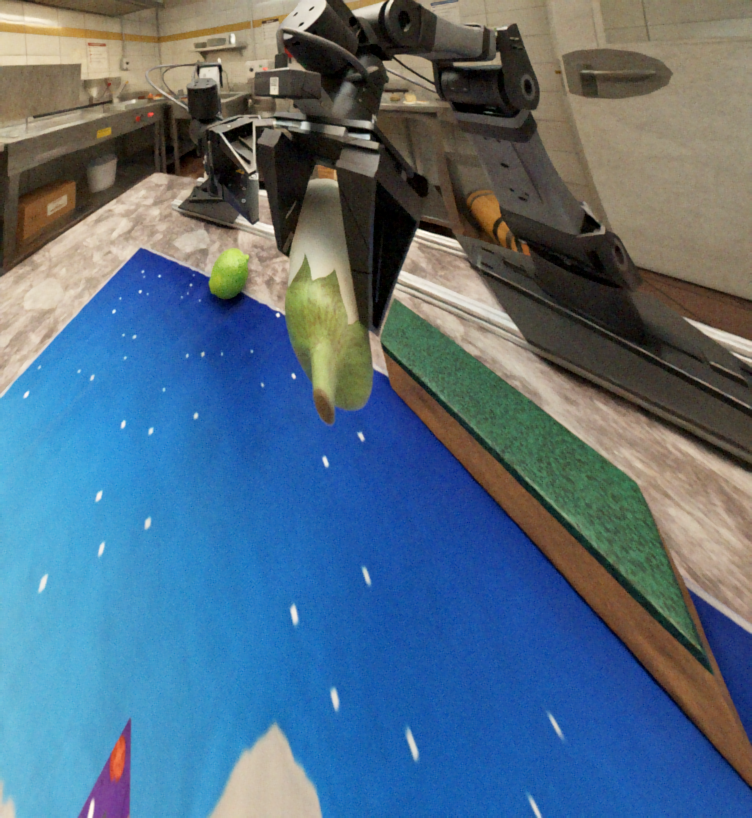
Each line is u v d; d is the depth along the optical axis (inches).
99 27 105.99
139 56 124.38
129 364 15.33
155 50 135.24
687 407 14.16
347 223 6.46
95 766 9.32
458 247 20.92
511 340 16.10
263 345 15.33
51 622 10.62
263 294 17.98
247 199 12.20
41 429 13.99
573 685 9.89
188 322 16.76
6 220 56.86
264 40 106.21
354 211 6.31
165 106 102.33
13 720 9.89
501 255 19.68
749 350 16.99
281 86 6.94
